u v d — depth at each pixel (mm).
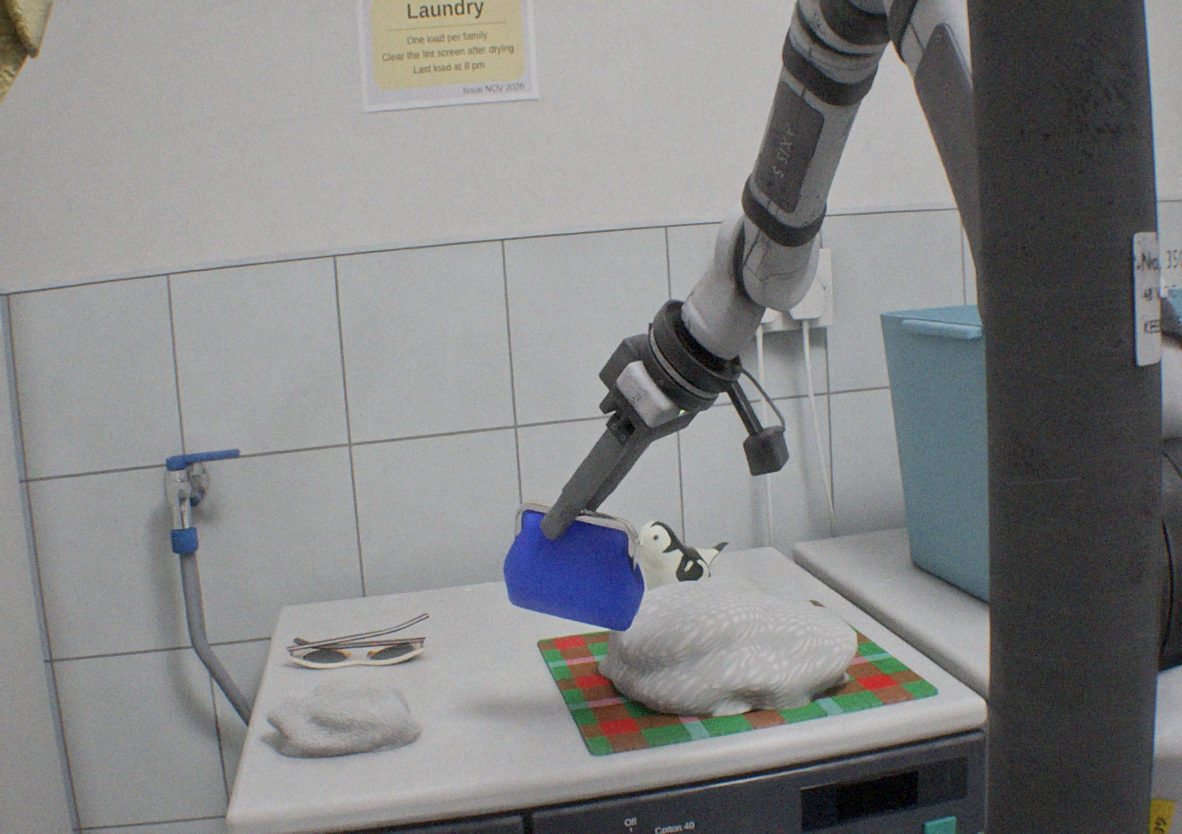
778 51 1474
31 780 1287
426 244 1421
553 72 1429
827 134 687
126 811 1435
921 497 1280
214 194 1375
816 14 626
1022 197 313
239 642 1437
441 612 1311
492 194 1433
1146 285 310
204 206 1374
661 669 977
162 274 1372
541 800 882
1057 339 312
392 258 1418
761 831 917
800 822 922
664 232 1472
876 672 1014
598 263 1462
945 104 499
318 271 1404
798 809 920
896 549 1406
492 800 874
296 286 1402
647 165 1462
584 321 1468
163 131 1355
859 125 1504
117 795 1430
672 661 972
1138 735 326
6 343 1346
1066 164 304
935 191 1532
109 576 1400
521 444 1471
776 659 961
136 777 1432
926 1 506
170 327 1380
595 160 1450
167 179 1363
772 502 1537
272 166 1383
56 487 1376
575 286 1461
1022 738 334
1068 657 322
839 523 1557
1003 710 341
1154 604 325
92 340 1365
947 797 943
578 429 1482
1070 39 299
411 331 1432
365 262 1413
